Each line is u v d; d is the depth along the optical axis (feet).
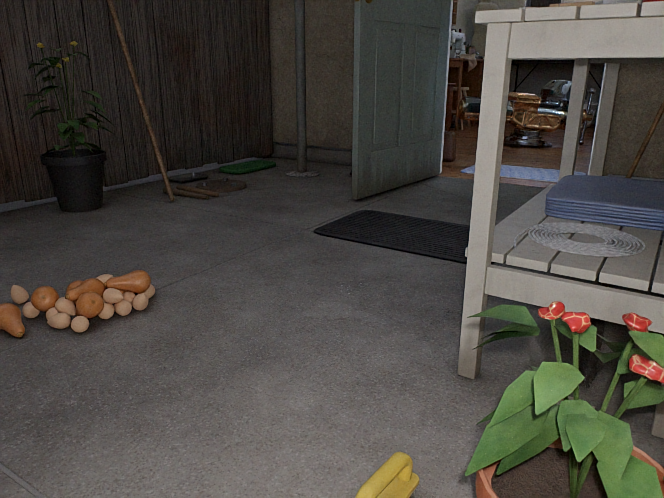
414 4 9.125
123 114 9.692
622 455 1.675
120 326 4.606
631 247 3.738
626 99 8.986
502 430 1.886
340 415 3.436
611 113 9.120
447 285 5.506
